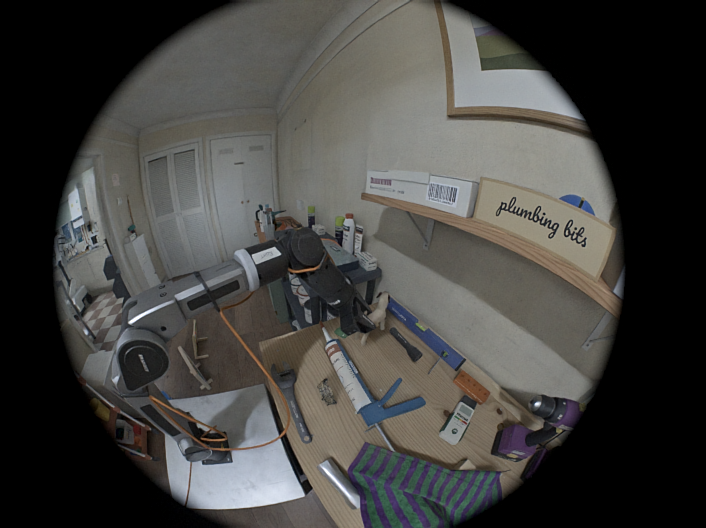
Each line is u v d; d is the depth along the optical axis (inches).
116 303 56.06
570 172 5.11
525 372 10.72
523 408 9.15
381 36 13.52
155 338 4.24
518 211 6.66
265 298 78.72
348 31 17.50
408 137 19.50
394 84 17.32
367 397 14.14
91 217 42.60
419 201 12.91
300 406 14.61
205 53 17.25
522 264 11.51
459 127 13.15
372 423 12.03
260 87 48.02
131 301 4.73
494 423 10.09
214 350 50.39
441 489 5.34
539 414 4.51
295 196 71.89
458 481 5.40
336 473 8.14
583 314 5.55
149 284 56.86
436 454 9.25
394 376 17.90
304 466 9.14
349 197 36.01
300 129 52.39
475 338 17.16
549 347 8.60
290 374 17.38
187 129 57.70
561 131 4.24
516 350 12.16
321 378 17.74
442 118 14.33
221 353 49.94
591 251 2.90
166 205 70.45
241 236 102.66
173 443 7.36
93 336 29.61
